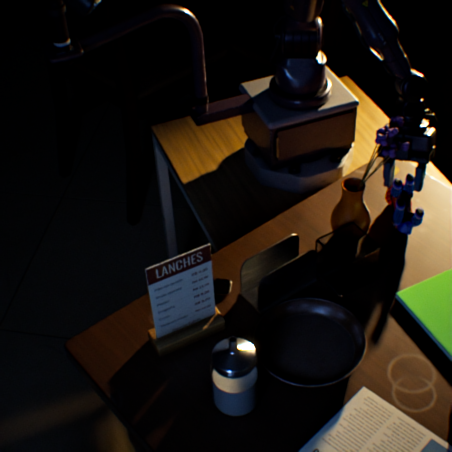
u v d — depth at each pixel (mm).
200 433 1138
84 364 1237
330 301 1281
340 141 1685
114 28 1354
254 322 1291
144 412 1168
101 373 1223
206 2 2698
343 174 1710
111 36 1351
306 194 1688
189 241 2527
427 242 1414
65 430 2016
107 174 2796
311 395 1180
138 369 1227
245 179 1732
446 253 1391
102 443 1985
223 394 1125
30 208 2674
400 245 1411
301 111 1611
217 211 1658
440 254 1390
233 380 1132
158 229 2574
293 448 1113
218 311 1283
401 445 1101
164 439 1132
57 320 2298
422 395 1171
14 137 2987
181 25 3588
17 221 2627
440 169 2754
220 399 1139
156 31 2615
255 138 1702
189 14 1454
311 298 1287
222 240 1593
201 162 1782
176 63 2455
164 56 2490
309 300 1288
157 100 2390
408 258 1386
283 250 1335
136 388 1201
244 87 1685
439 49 3365
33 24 3667
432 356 1225
